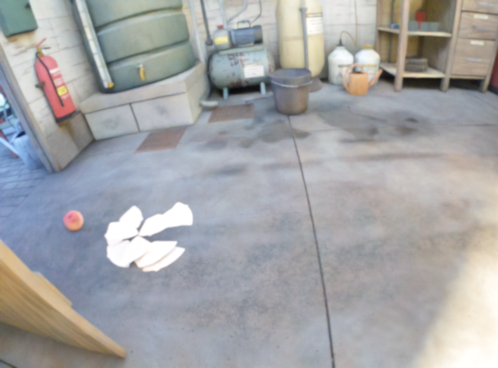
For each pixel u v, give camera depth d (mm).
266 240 816
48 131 1445
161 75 1613
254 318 610
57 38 1460
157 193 1134
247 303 649
